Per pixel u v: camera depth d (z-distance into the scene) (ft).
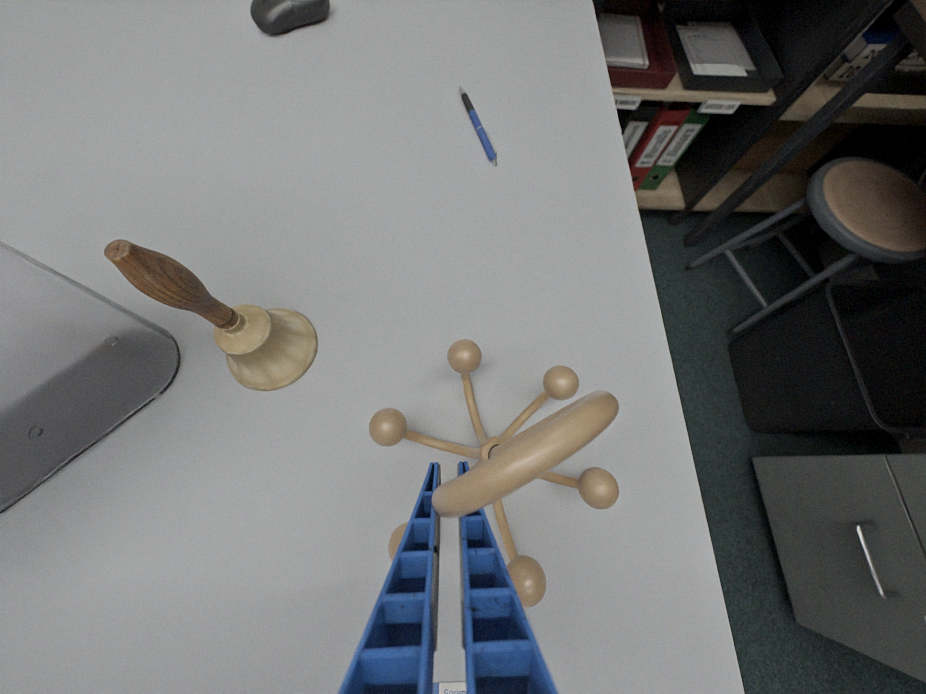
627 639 0.847
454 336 1.100
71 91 1.383
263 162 1.305
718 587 0.895
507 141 1.403
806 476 2.882
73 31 1.505
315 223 1.222
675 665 0.834
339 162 1.323
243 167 1.293
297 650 0.809
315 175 1.296
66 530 0.869
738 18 3.379
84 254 1.137
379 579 0.865
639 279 1.206
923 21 2.148
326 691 0.786
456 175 1.329
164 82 1.425
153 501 0.901
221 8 1.608
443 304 1.137
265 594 0.844
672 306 4.158
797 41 2.881
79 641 0.796
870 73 2.490
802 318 3.079
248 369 0.955
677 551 0.919
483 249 1.218
